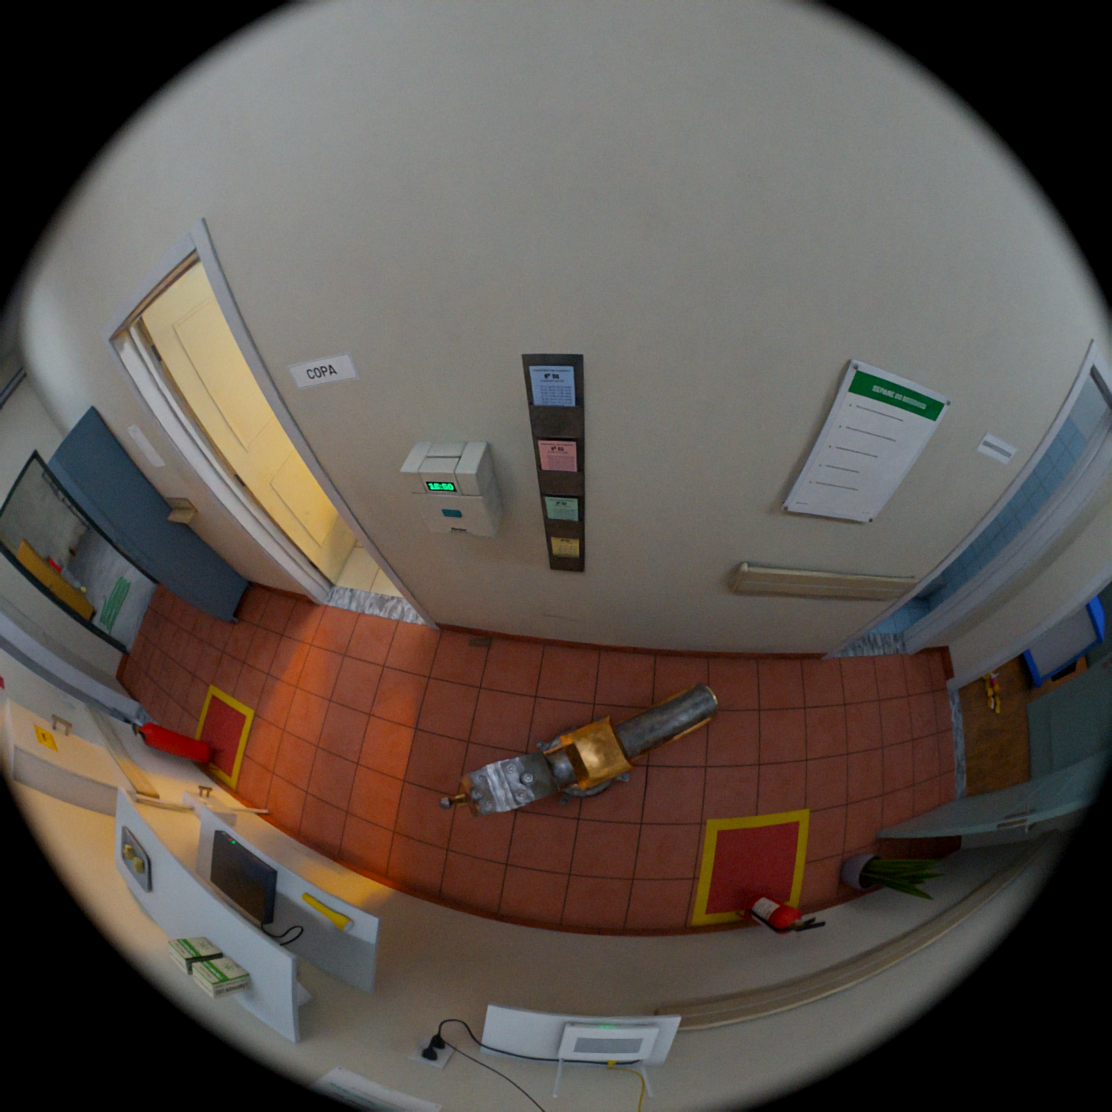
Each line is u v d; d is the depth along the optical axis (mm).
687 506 952
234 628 2073
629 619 1576
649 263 484
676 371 647
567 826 1412
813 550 1006
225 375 1156
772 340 542
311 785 1487
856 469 700
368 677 1888
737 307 511
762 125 231
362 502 1152
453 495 884
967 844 639
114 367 608
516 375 711
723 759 1530
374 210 421
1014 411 379
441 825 1417
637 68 199
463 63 198
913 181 178
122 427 903
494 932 937
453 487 856
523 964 704
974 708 1266
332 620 2108
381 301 582
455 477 829
